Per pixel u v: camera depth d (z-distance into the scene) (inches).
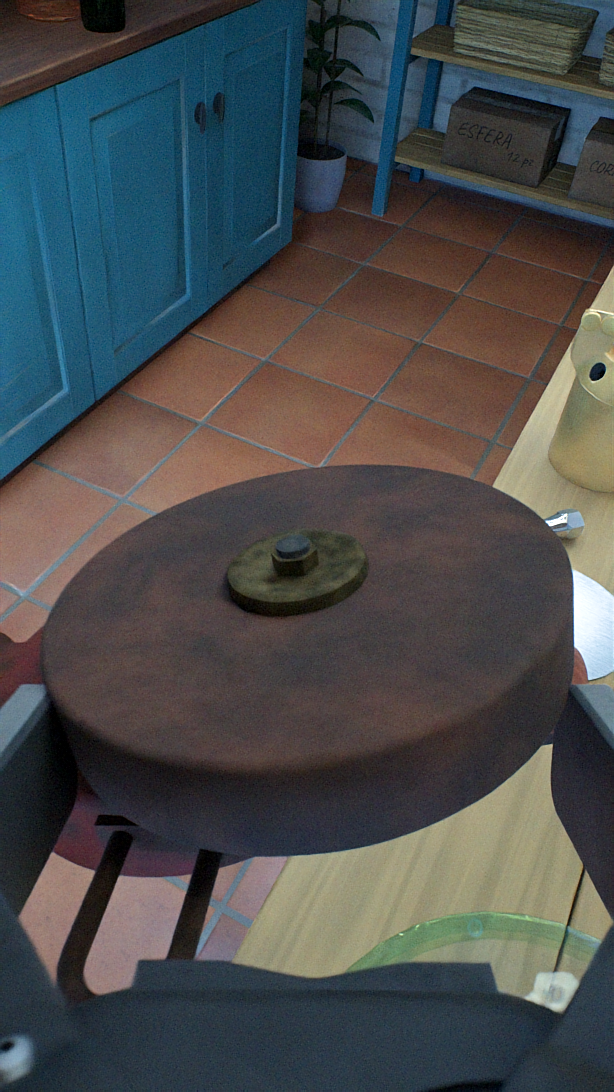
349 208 106.96
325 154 102.31
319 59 90.85
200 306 79.88
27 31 55.37
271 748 4.14
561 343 87.73
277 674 4.64
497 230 105.32
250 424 74.80
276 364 81.82
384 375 81.50
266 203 84.00
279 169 84.29
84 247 61.14
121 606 5.55
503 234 104.73
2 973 2.47
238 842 4.35
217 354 82.14
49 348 62.23
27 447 64.17
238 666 4.76
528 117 95.06
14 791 4.29
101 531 64.39
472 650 4.54
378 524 5.94
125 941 43.87
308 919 16.15
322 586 5.13
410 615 4.92
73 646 5.23
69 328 63.19
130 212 64.55
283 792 4.11
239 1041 2.51
